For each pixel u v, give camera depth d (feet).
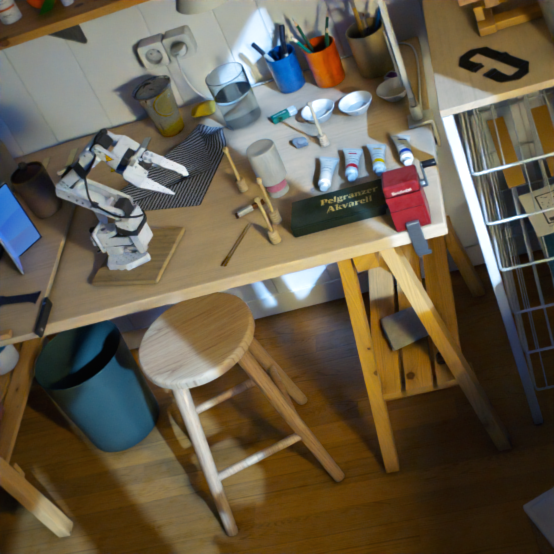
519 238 9.037
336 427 8.433
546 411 7.811
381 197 6.277
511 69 5.985
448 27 6.588
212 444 8.783
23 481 8.272
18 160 8.507
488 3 6.396
